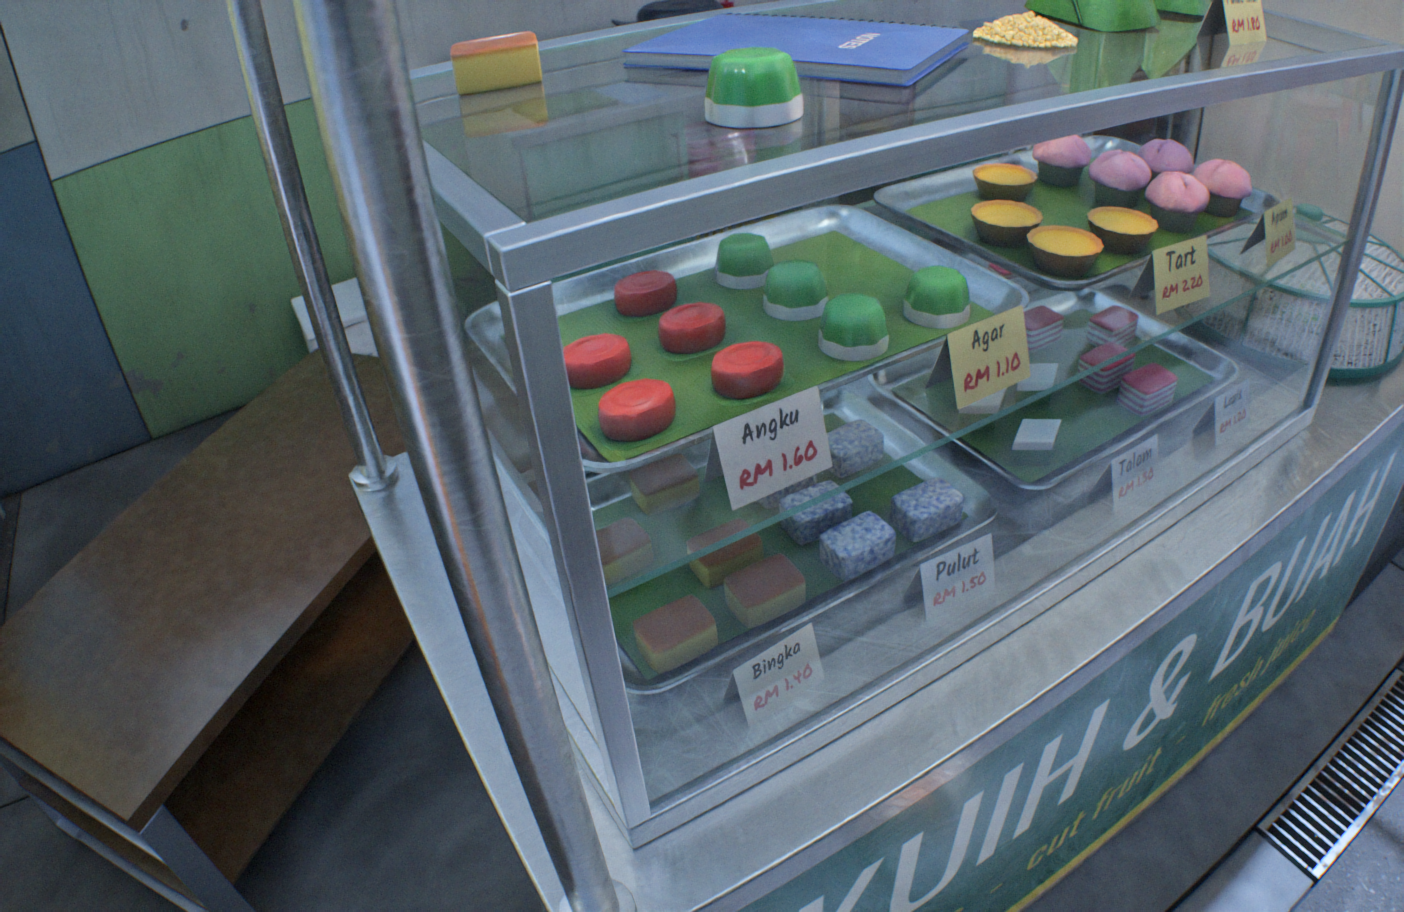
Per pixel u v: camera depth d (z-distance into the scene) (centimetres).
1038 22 61.7
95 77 211.0
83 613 141.9
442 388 31.1
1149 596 77.7
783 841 61.6
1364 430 95.0
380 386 198.6
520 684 40.2
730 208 39.9
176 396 268.3
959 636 72.4
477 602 36.9
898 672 69.9
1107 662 75.2
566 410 40.6
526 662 39.8
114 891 140.8
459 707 73.3
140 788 111.8
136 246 240.1
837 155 41.9
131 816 108.0
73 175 220.0
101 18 204.2
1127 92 50.8
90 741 118.4
